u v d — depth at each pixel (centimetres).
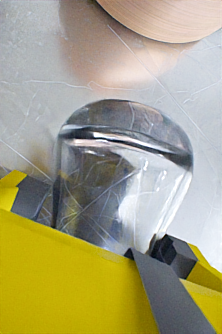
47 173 11.7
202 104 14.1
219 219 14.6
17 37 11.2
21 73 11.3
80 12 12.0
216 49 14.4
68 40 11.9
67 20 11.9
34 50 11.5
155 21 10.8
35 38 11.4
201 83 14.1
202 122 14.1
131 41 12.8
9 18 11.1
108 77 12.5
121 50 12.7
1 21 11.0
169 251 9.2
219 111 14.5
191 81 13.9
